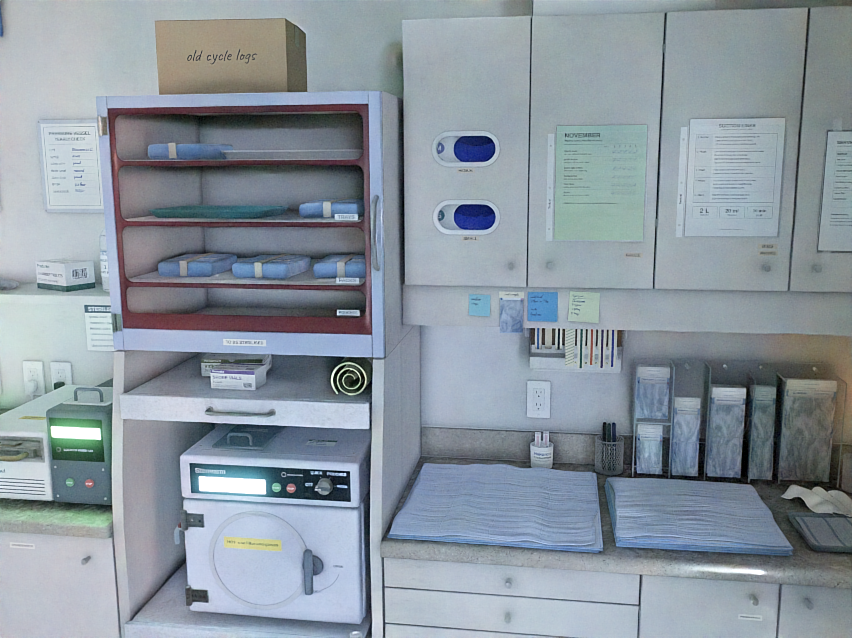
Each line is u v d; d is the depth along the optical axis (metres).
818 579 1.872
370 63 2.459
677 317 2.140
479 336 2.553
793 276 2.059
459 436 2.599
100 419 2.177
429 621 2.062
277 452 2.121
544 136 2.092
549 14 2.073
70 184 2.660
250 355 2.312
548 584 1.996
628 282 2.124
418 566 2.040
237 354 2.325
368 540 2.170
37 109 2.645
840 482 2.389
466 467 2.488
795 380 2.350
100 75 2.593
